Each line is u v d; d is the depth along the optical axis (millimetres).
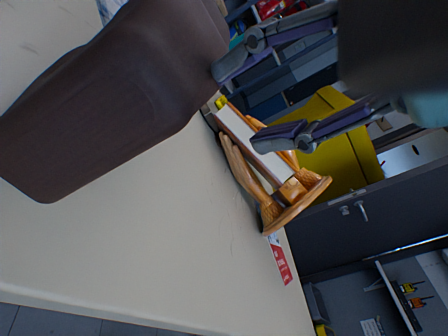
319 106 2084
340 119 115
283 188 561
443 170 1352
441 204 1616
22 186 178
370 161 1910
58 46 278
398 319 1848
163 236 297
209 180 481
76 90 138
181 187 380
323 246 1900
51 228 190
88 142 157
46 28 274
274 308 493
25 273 164
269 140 154
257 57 128
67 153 162
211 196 458
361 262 2148
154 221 294
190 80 154
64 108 144
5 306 746
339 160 1929
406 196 1505
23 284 160
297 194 557
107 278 212
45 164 167
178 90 144
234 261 429
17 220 172
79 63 134
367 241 1913
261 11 1884
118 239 239
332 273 2215
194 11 163
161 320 245
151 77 135
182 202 365
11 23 237
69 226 203
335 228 1710
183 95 147
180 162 410
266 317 445
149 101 141
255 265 501
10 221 169
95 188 241
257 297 448
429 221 1773
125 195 271
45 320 816
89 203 228
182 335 1297
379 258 2098
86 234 212
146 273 251
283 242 766
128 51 129
